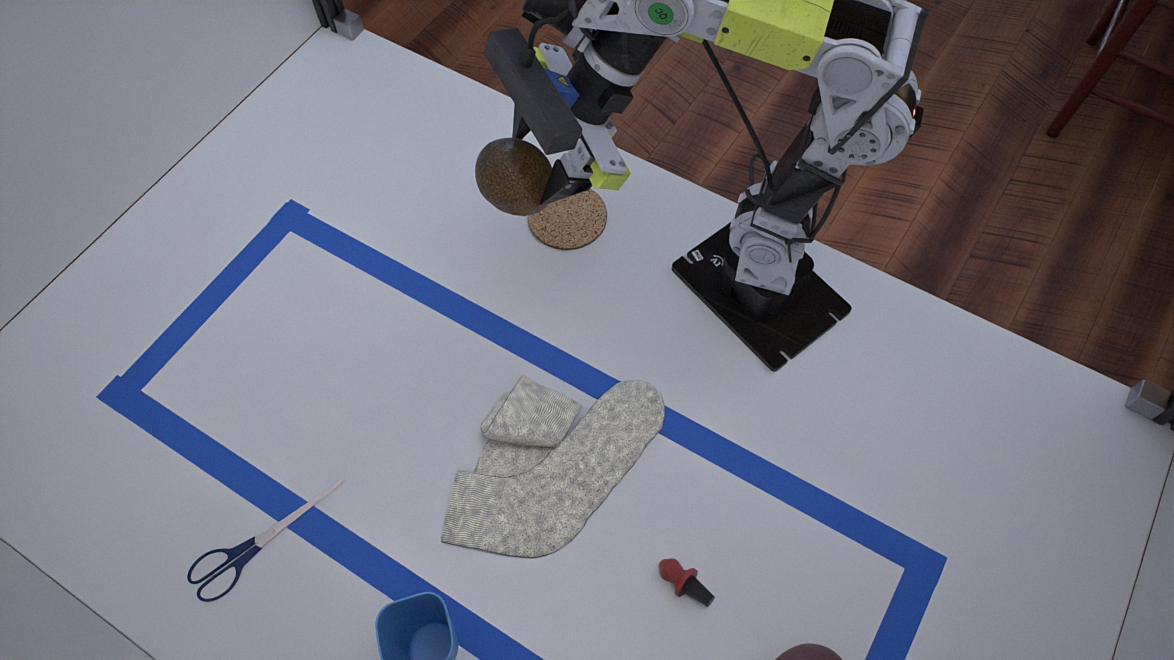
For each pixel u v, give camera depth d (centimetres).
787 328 96.6
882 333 97.2
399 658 76.9
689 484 89.0
